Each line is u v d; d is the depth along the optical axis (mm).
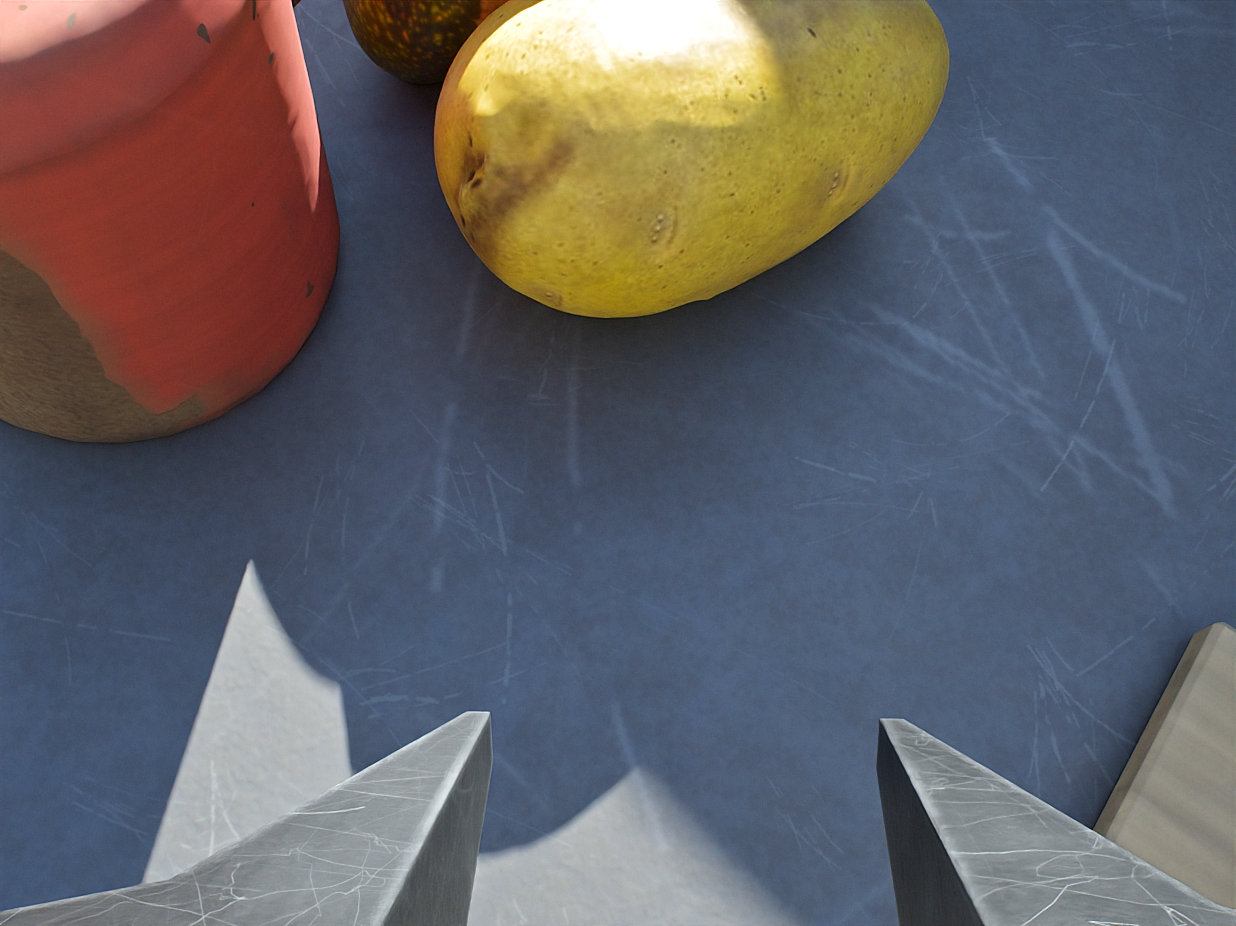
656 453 263
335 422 260
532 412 264
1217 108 309
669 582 252
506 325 272
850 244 286
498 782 235
